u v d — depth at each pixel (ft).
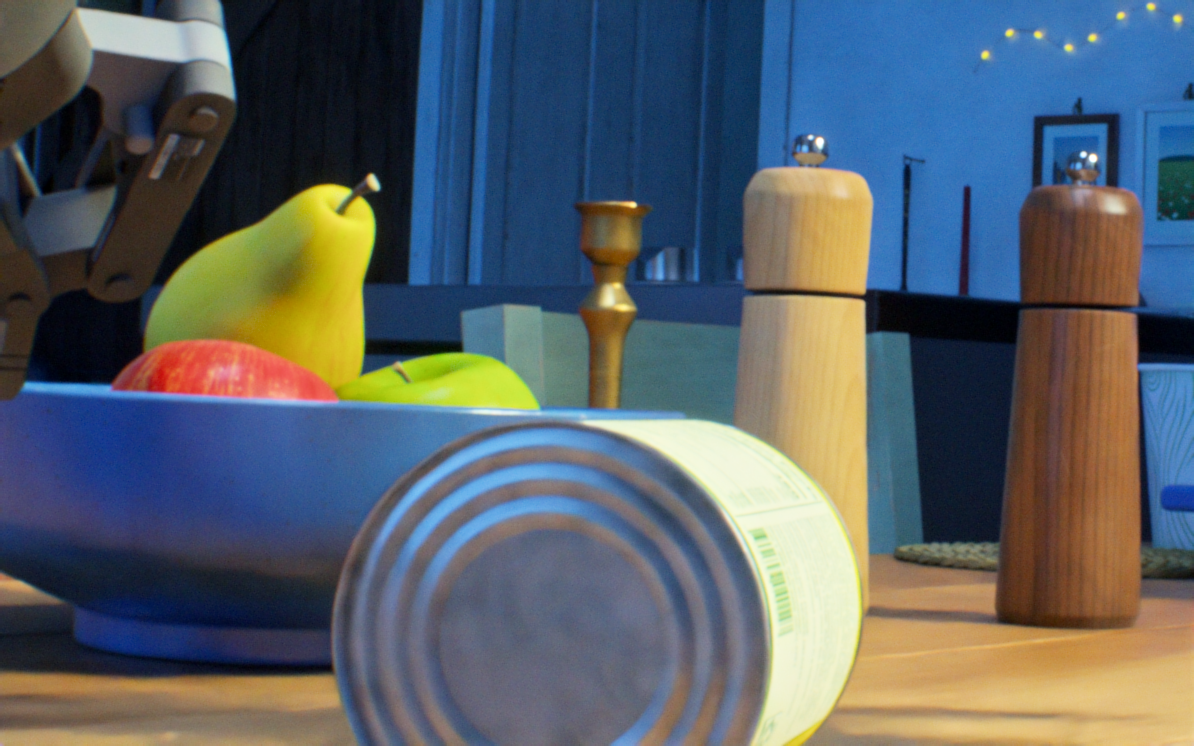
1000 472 6.496
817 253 3.141
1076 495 3.211
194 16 1.461
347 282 2.492
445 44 20.408
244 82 21.771
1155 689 2.523
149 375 2.300
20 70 1.375
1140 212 3.281
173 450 2.142
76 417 2.140
